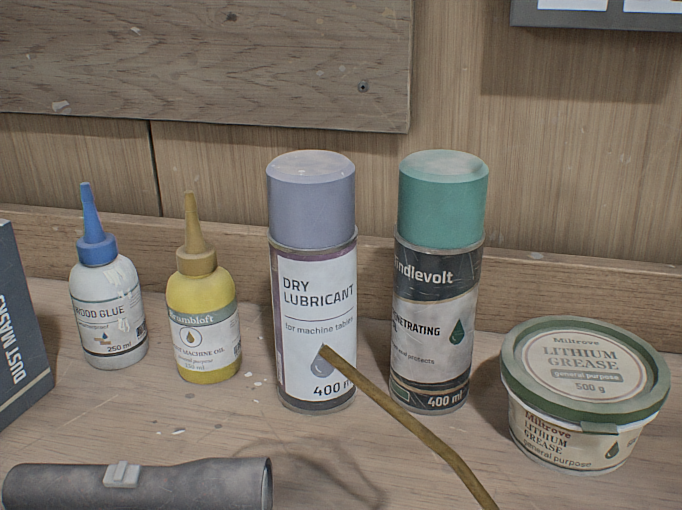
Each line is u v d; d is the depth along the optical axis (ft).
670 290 1.806
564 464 1.461
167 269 2.172
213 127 2.044
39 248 2.259
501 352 1.529
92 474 1.339
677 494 1.420
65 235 2.206
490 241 2.005
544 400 1.379
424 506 1.404
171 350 1.928
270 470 1.394
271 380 1.799
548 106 1.785
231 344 1.763
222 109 1.945
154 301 2.179
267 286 2.110
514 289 1.914
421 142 1.914
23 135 2.219
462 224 1.433
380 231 2.075
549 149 1.838
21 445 1.574
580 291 1.869
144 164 2.162
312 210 1.413
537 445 1.482
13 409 1.639
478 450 1.553
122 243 2.166
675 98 1.701
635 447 1.553
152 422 1.649
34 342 1.673
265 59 1.846
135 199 2.233
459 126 1.867
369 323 2.051
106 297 1.733
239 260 2.089
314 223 1.428
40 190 2.308
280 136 2.006
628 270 1.809
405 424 0.944
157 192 2.207
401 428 1.624
